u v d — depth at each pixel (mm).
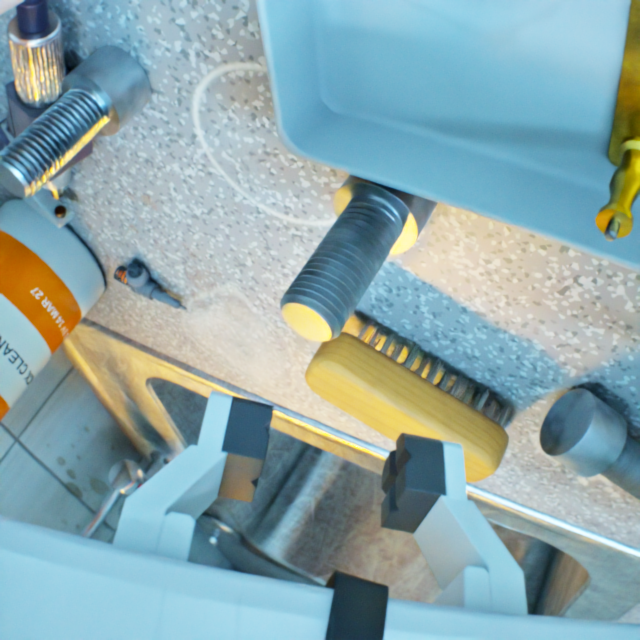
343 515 890
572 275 219
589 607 454
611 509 329
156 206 316
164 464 690
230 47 214
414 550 851
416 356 303
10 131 290
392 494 152
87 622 94
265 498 845
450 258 244
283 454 842
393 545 858
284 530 882
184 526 119
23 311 358
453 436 278
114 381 578
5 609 91
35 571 97
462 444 278
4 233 365
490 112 181
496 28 160
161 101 253
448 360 296
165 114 258
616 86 155
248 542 860
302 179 250
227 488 145
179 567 106
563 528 366
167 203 309
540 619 117
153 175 296
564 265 218
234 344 394
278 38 170
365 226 202
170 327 423
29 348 365
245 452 137
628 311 219
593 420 243
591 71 156
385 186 203
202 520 856
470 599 124
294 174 250
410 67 182
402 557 848
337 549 865
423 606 113
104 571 101
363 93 198
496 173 187
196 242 324
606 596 421
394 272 267
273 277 314
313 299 188
